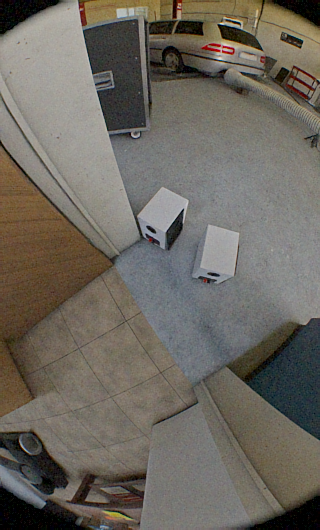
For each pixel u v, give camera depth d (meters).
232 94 1.630
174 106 1.406
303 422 0.240
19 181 0.231
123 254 0.935
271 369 0.637
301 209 1.050
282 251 0.951
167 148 1.173
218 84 1.760
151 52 1.716
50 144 0.247
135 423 0.670
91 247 0.623
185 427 0.534
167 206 0.762
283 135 1.351
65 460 0.493
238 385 0.539
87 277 0.811
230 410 0.420
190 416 0.606
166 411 0.699
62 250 0.511
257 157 1.184
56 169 0.301
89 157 0.342
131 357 0.787
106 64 0.498
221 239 0.720
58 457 0.494
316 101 1.836
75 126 0.249
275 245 0.961
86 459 0.531
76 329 0.817
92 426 0.644
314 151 1.332
